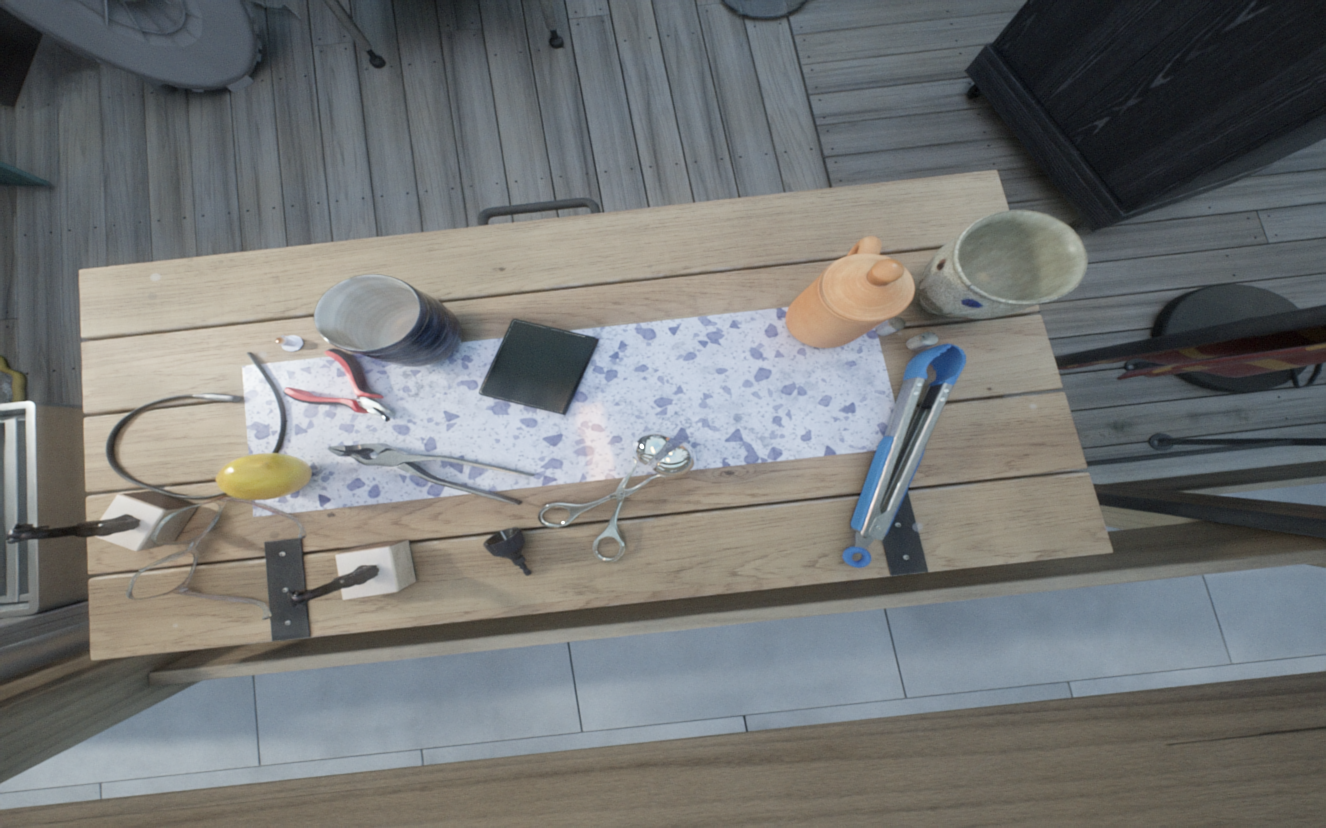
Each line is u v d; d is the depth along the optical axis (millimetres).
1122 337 964
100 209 1040
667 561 344
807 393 357
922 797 181
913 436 346
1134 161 817
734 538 345
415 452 356
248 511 354
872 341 361
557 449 355
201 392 366
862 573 341
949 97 1038
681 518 348
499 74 1065
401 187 1034
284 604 343
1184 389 948
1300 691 219
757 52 1060
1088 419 943
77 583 455
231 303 375
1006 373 357
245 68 1038
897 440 326
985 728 217
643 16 1077
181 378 368
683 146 1036
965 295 291
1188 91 709
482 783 216
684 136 1037
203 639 343
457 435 358
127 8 857
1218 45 657
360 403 350
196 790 233
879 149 1025
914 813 175
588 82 1059
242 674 395
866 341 361
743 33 1067
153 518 330
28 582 427
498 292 373
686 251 374
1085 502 344
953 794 181
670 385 360
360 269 377
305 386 364
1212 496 544
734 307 368
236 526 353
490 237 378
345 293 303
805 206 377
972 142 1024
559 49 1070
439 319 309
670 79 1056
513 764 227
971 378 357
